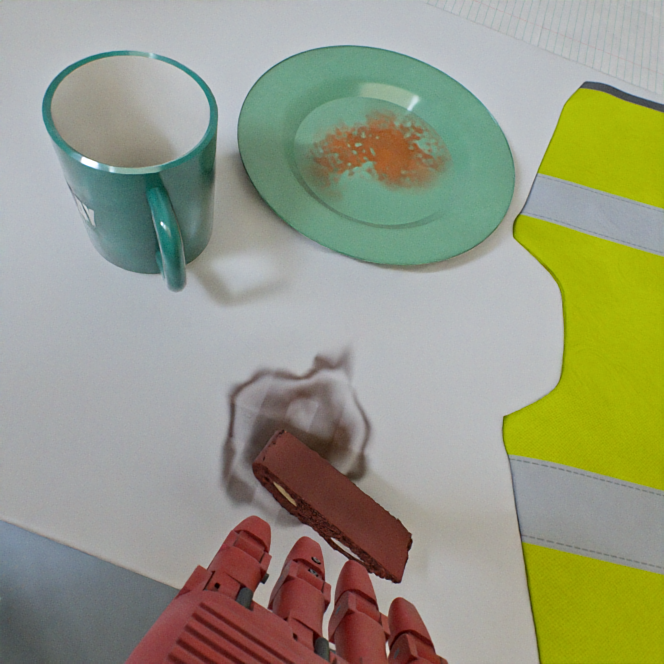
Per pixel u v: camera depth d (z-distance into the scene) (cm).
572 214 41.1
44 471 27.8
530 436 32.8
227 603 10.4
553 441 32.9
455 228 37.0
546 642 28.1
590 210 41.7
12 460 27.8
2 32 39.7
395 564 25.8
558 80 48.2
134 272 33.4
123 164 34.1
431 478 31.0
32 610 86.8
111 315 31.9
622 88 49.3
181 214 29.0
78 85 27.8
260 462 26.3
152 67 28.7
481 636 27.9
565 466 32.3
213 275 34.2
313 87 40.7
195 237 32.0
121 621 88.1
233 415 30.6
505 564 29.7
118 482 28.1
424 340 34.7
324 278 35.4
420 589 28.4
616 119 46.9
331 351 33.3
